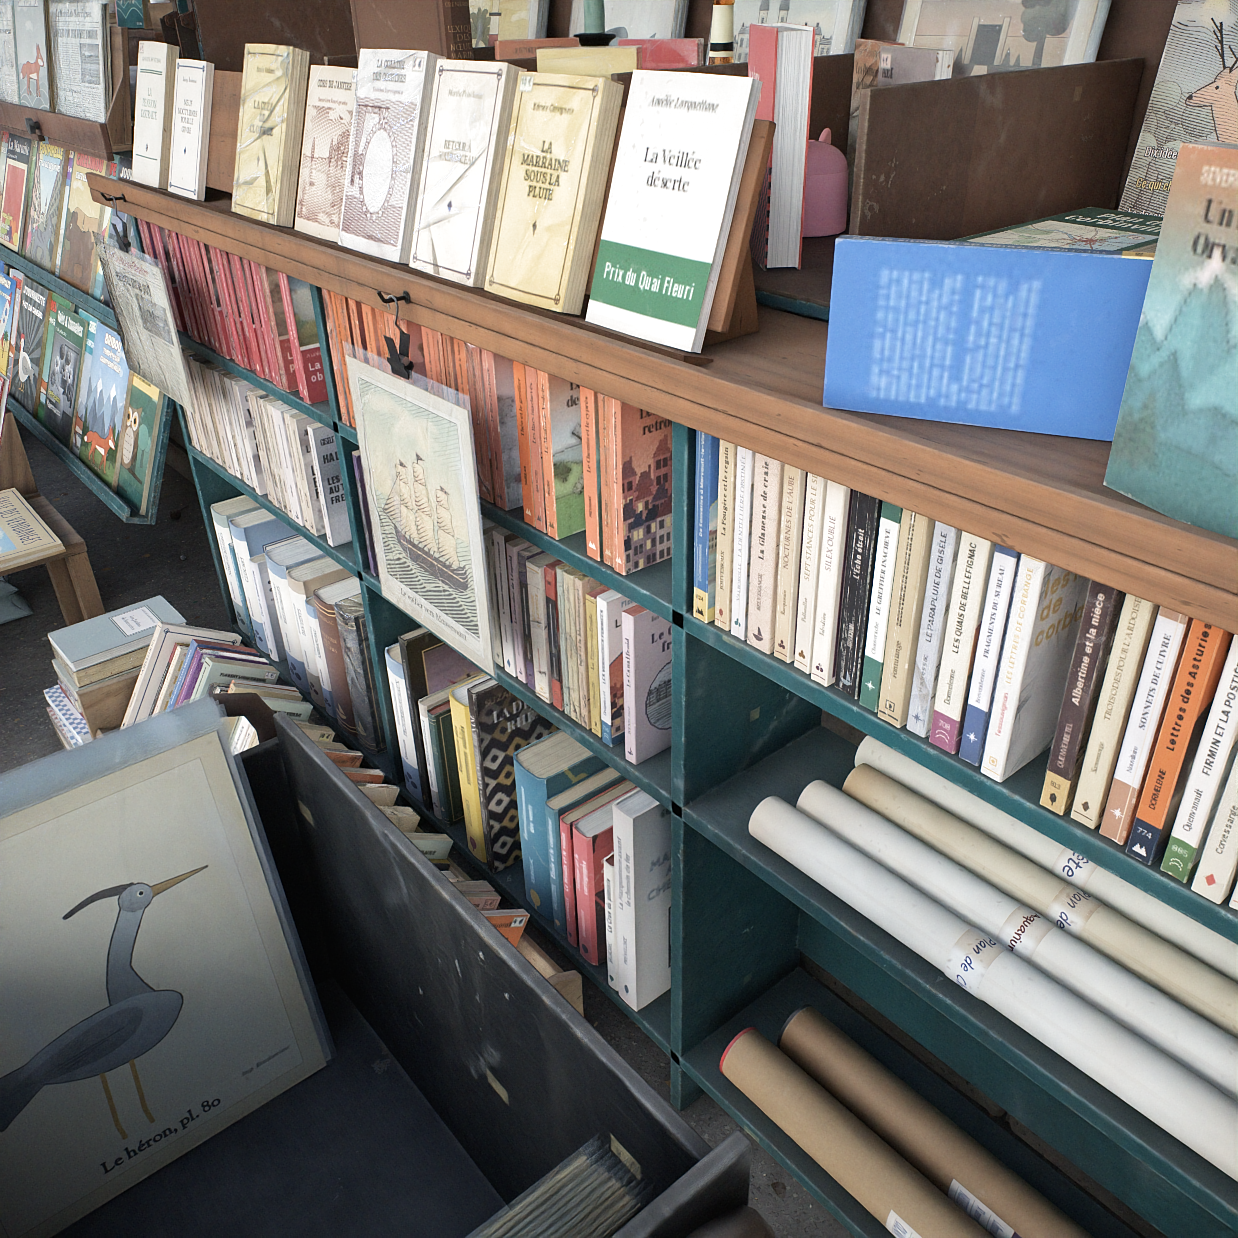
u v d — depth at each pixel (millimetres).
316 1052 790
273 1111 768
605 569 984
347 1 1795
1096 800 656
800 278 971
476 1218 698
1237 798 581
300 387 1417
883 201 893
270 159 1289
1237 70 961
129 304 1625
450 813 1540
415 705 1480
